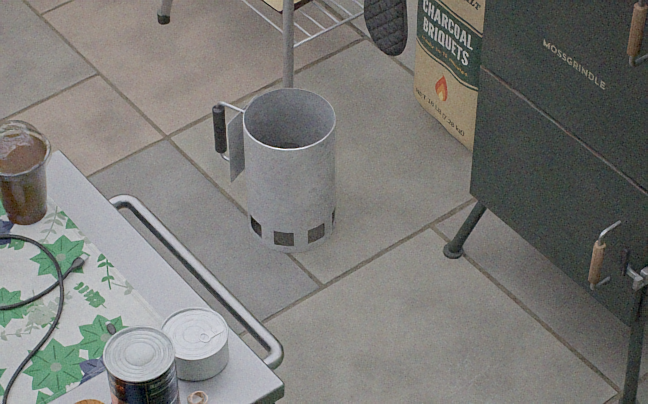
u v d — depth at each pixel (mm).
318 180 3202
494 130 2973
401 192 3451
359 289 3257
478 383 3084
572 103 2728
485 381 3087
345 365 3119
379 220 3393
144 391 1814
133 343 1840
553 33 2677
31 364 1967
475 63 3339
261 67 3750
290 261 3313
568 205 2886
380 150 3545
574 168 2815
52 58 3785
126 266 2083
